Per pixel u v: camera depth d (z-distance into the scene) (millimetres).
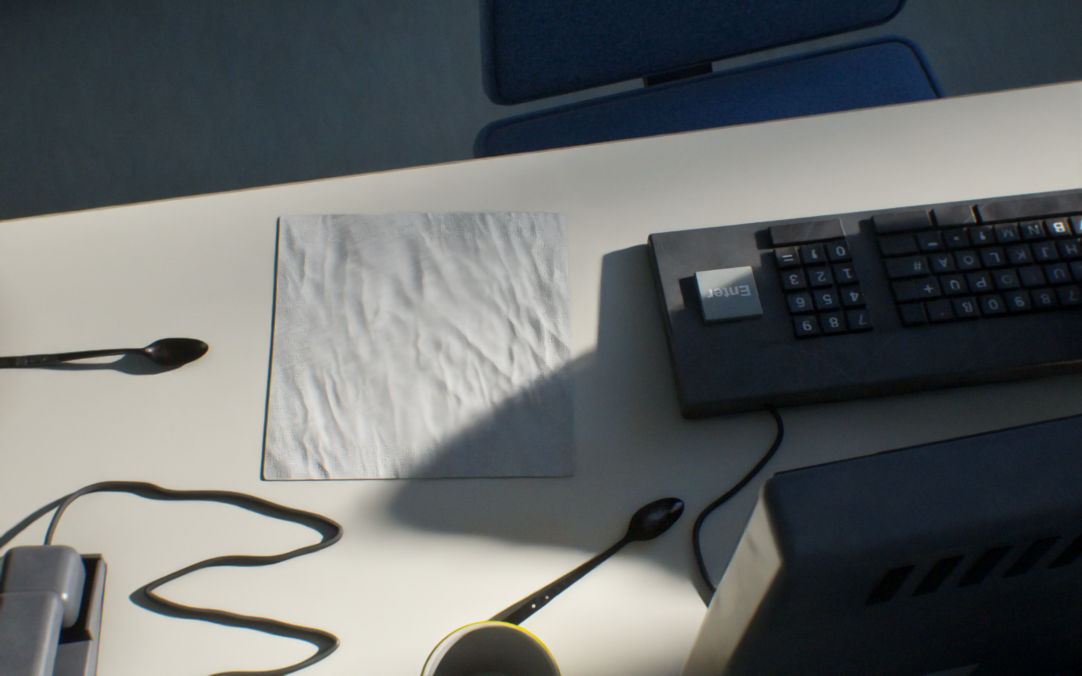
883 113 1151
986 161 1134
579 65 1439
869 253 1075
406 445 1015
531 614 958
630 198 1110
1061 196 1099
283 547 982
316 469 1005
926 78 1526
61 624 922
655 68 1475
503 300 1067
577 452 1018
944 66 2096
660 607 972
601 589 976
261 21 2093
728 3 1414
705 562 986
